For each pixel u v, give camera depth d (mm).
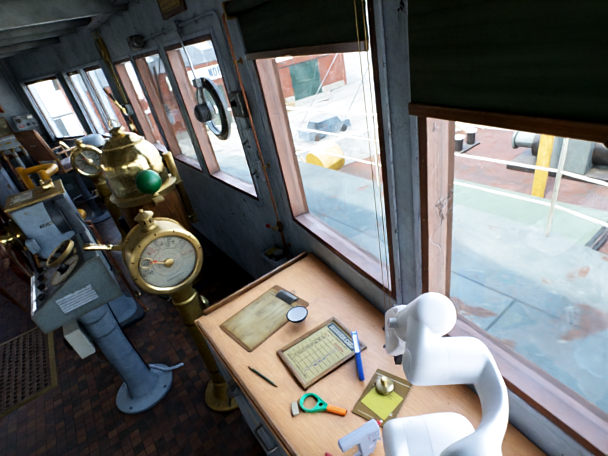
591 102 453
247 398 1201
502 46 523
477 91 590
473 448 448
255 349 1305
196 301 1850
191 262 1709
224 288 3188
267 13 1121
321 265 1677
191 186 3336
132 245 1569
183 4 1716
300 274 1648
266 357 1263
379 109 868
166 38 2131
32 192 2529
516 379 852
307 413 1050
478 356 550
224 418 2080
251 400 1113
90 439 2125
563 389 809
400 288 1140
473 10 540
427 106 689
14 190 5652
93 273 1722
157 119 3175
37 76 5335
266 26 1163
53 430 2230
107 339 2037
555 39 460
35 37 3684
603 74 430
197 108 2072
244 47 1476
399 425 661
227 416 2088
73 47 4320
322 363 1190
